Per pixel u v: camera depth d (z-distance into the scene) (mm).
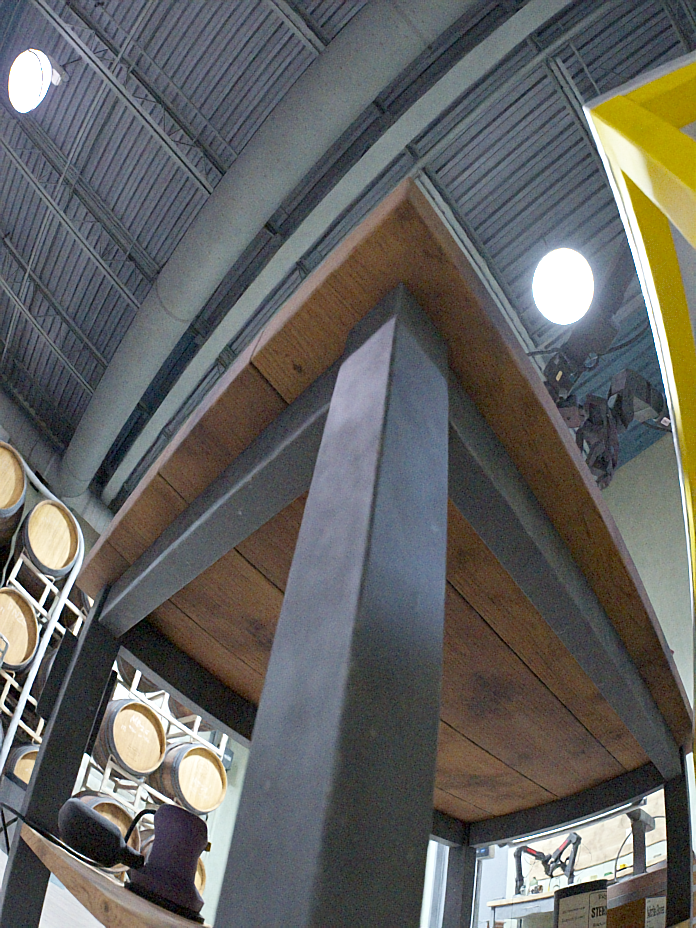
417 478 268
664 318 281
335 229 4781
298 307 402
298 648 206
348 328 405
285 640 217
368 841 143
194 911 459
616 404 778
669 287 269
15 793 2245
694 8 2703
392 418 273
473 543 515
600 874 3105
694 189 135
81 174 4709
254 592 627
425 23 2836
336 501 255
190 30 3798
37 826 422
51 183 4500
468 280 372
